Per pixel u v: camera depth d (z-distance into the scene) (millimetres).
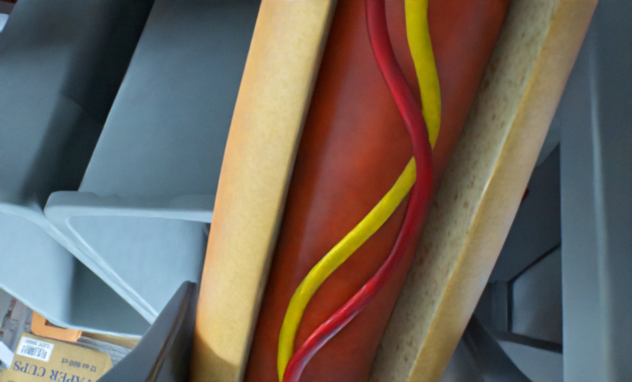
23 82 911
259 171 97
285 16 87
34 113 870
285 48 88
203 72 790
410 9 80
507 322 2082
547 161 1499
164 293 1040
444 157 93
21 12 1017
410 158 90
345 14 86
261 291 110
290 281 106
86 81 907
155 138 758
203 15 848
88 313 1240
